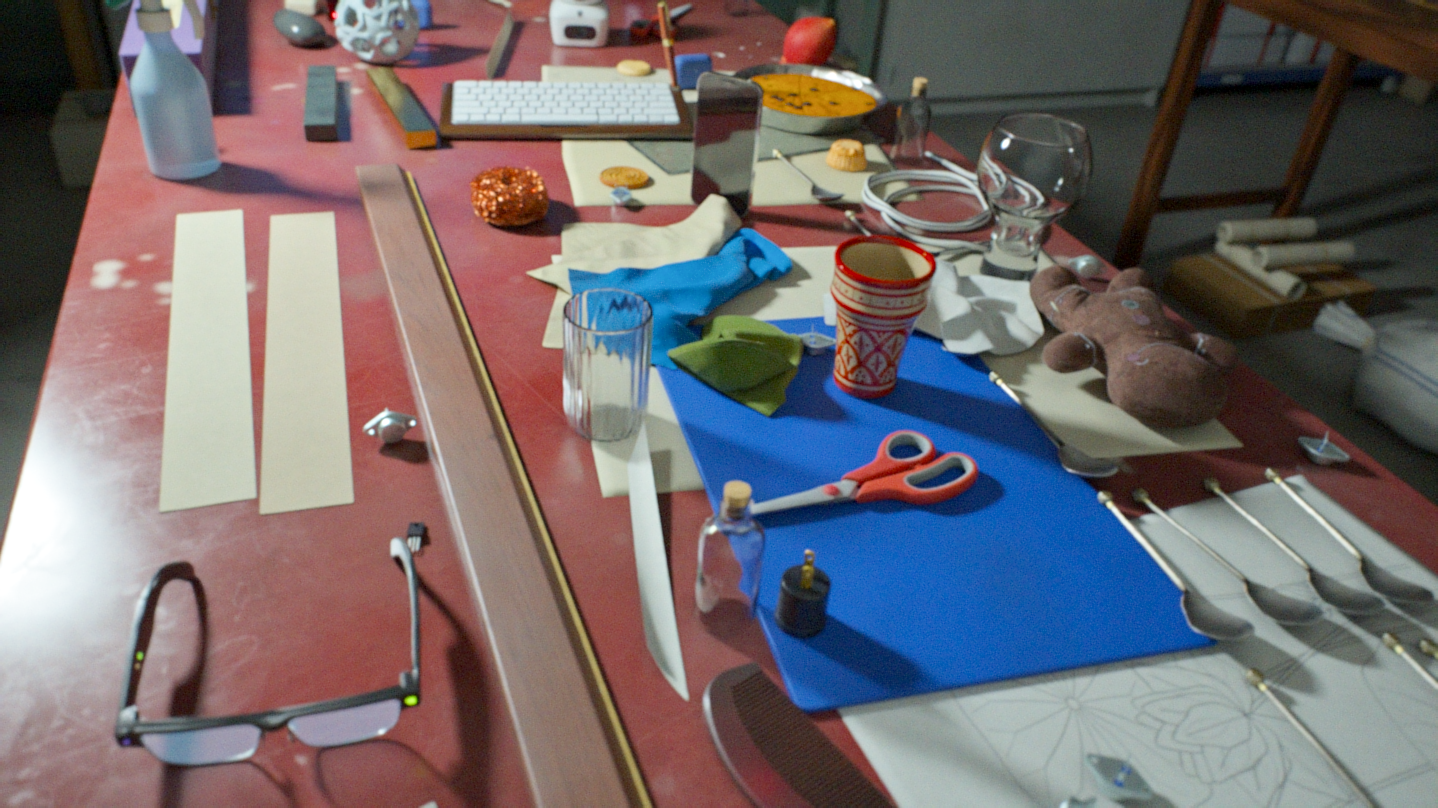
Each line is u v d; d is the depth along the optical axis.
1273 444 0.895
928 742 0.620
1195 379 0.874
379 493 0.766
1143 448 0.877
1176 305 2.857
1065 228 3.216
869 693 0.641
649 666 0.652
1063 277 1.012
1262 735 0.641
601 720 0.598
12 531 0.709
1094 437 0.885
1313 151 2.977
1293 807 0.600
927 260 0.861
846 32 4.024
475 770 0.584
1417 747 0.642
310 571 0.698
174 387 0.852
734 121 1.132
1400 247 3.273
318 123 1.271
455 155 1.276
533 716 0.594
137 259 1.018
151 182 1.158
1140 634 0.697
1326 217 3.426
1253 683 0.668
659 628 0.676
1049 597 0.719
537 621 0.652
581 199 1.197
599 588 0.703
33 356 2.297
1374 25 2.163
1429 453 2.363
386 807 0.561
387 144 1.289
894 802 0.585
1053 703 0.650
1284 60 4.403
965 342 0.965
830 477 0.810
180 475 0.766
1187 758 0.623
